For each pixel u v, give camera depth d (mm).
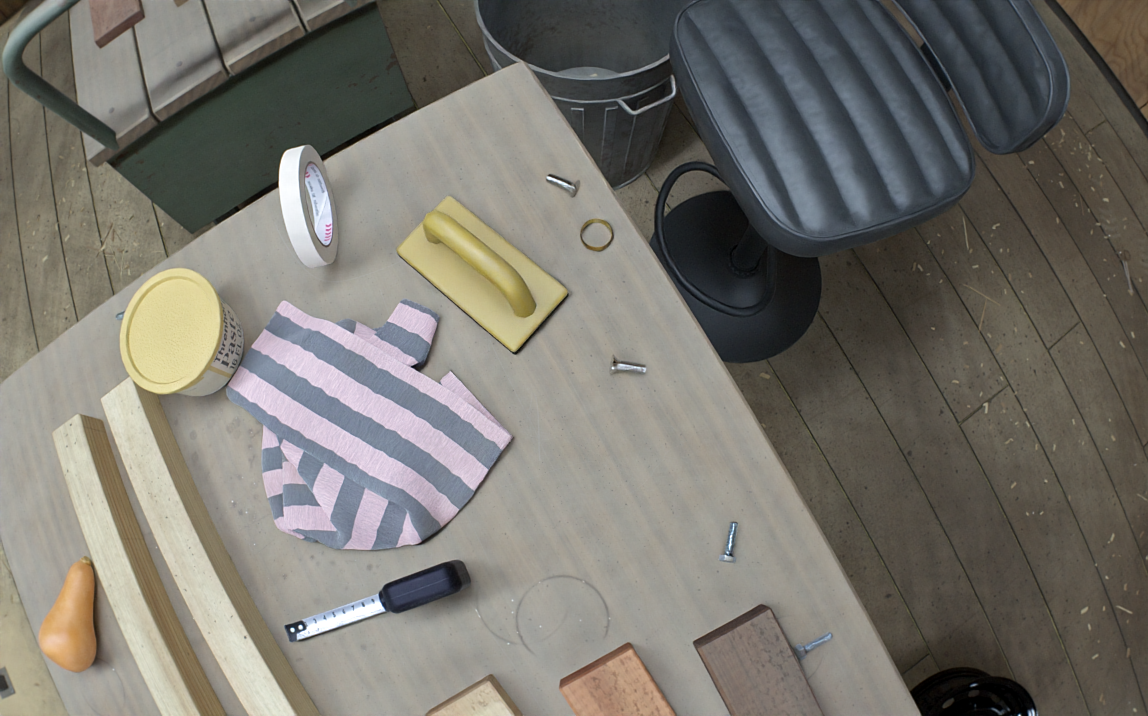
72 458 562
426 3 1727
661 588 583
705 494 602
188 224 1316
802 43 829
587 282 648
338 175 677
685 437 614
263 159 1289
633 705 530
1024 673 1303
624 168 1481
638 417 618
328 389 592
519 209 665
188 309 574
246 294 647
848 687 557
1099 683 1280
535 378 627
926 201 782
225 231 664
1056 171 1617
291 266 654
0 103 1714
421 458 594
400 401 603
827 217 771
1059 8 1735
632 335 636
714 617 576
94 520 548
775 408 1466
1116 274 1545
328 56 1139
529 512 599
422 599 518
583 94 1145
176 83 992
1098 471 1417
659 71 1133
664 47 1409
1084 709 1266
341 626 573
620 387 625
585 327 638
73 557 581
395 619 576
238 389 602
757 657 539
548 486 604
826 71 819
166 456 574
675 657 568
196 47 1009
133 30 1042
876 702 552
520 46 1449
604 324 638
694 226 1539
